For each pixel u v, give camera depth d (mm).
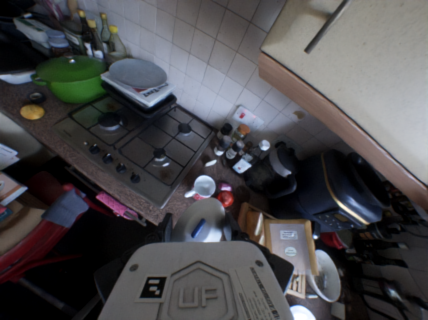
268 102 553
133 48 640
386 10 127
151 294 58
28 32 519
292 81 232
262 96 547
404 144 200
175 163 581
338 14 127
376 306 517
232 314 51
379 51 148
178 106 720
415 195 262
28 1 631
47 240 485
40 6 683
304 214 485
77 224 965
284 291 77
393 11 125
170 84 636
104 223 1042
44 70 433
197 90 666
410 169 223
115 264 93
